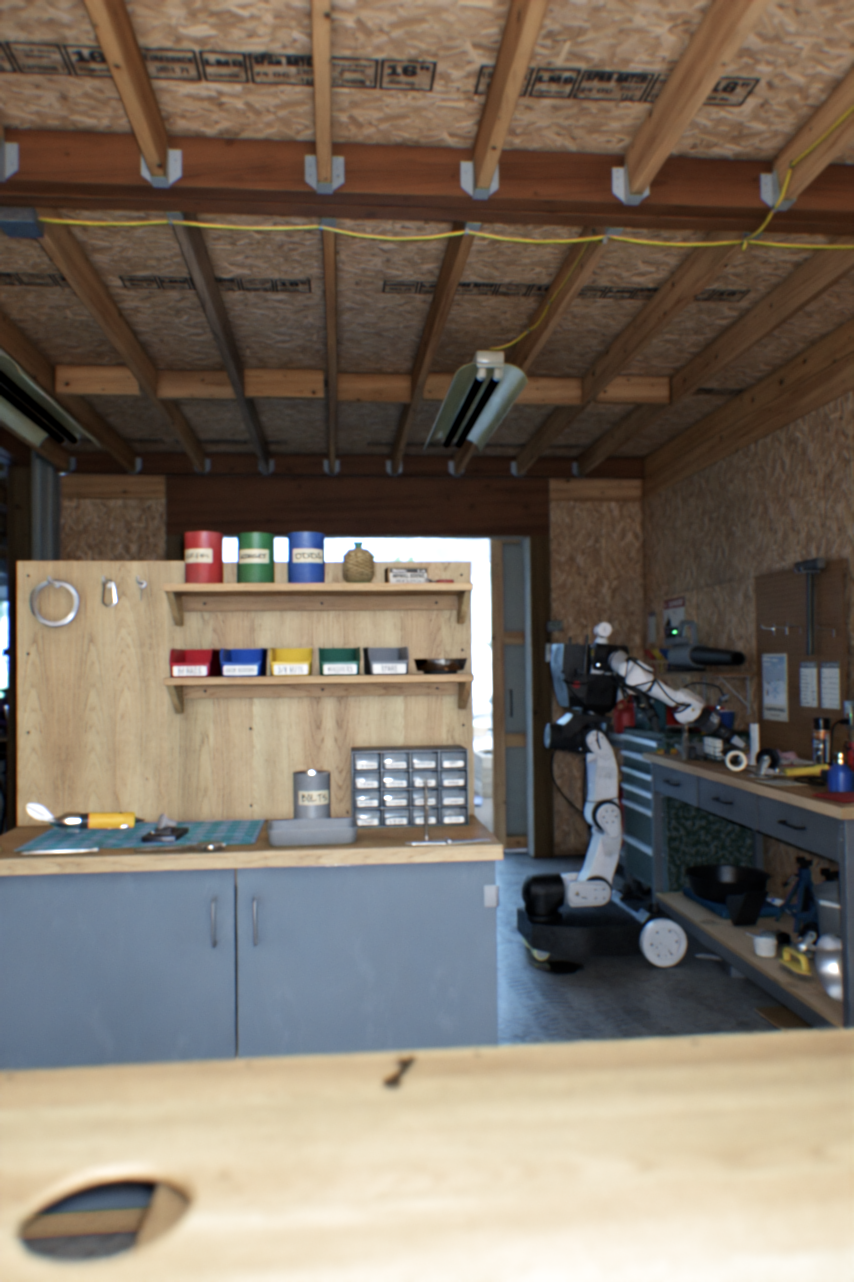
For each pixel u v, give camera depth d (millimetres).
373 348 4101
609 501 6371
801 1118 973
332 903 2149
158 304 3578
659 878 4492
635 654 6345
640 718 5131
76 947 2093
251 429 4939
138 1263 748
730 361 3911
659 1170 876
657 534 6091
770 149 2540
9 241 3037
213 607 2527
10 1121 985
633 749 5137
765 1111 989
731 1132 946
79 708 2506
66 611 2509
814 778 3442
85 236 3008
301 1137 945
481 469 6228
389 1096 1033
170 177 2434
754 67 2188
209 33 2050
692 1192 840
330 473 6079
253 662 2363
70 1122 981
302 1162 897
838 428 3903
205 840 2242
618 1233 780
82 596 2514
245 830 2373
